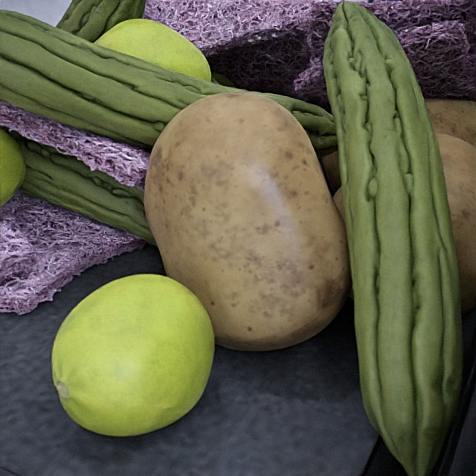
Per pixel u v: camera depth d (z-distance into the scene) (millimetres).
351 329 297
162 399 212
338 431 243
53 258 311
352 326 299
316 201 250
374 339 221
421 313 217
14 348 273
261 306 247
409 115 247
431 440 208
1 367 262
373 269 228
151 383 209
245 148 243
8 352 270
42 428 236
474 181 293
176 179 252
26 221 342
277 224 245
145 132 291
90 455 226
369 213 234
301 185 248
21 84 265
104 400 205
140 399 208
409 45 344
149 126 291
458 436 213
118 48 319
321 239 248
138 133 291
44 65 264
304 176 249
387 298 220
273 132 247
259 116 249
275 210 245
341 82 264
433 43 344
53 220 349
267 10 392
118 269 329
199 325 228
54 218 347
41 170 327
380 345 217
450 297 221
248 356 277
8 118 295
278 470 225
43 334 282
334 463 230
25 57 261
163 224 264
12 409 243
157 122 292
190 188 249
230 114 249
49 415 241
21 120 293
